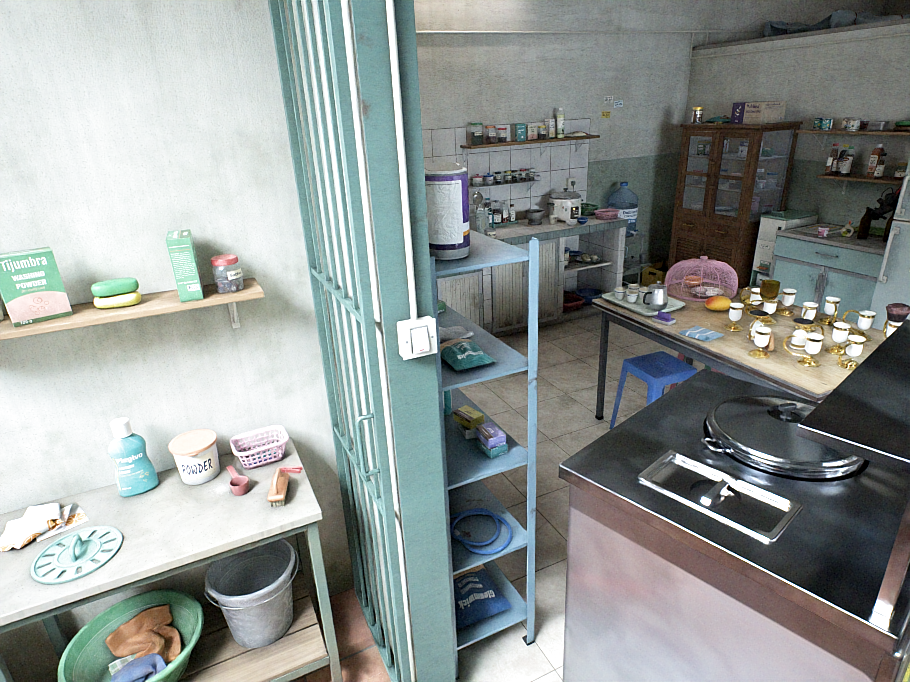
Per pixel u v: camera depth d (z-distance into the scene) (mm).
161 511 1653
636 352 4340
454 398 2154
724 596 1273
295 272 1825
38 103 1422
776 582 1156
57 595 1386
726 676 1335
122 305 1542
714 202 4773
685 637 1391
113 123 1497
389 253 1267
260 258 1765
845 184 4294
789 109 4561
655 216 5712
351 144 1155
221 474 1805
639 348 4405
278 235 1765
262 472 1805
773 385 2287
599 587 1564
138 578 1451
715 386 1884
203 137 1594
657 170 5530
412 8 1121
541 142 4663
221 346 1802
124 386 1719
